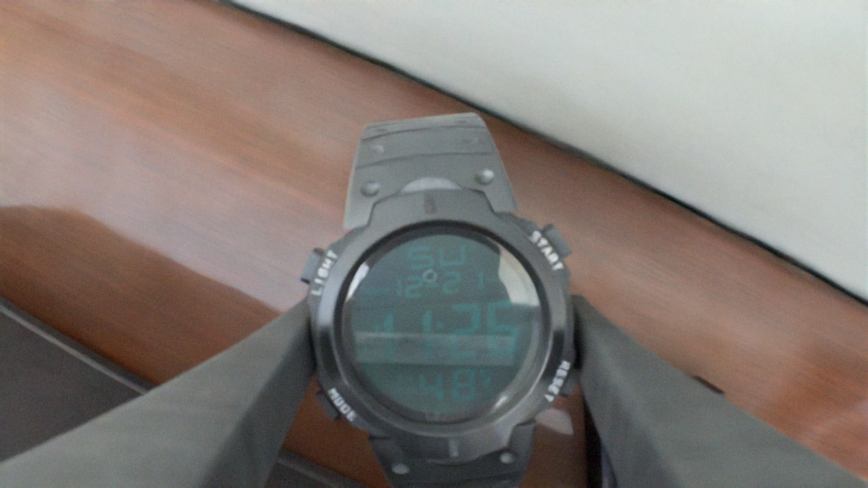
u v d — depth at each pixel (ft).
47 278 0.664
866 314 0.662
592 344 0.401
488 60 0.512
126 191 0.659
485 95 0.651
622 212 0.656
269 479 0.574
